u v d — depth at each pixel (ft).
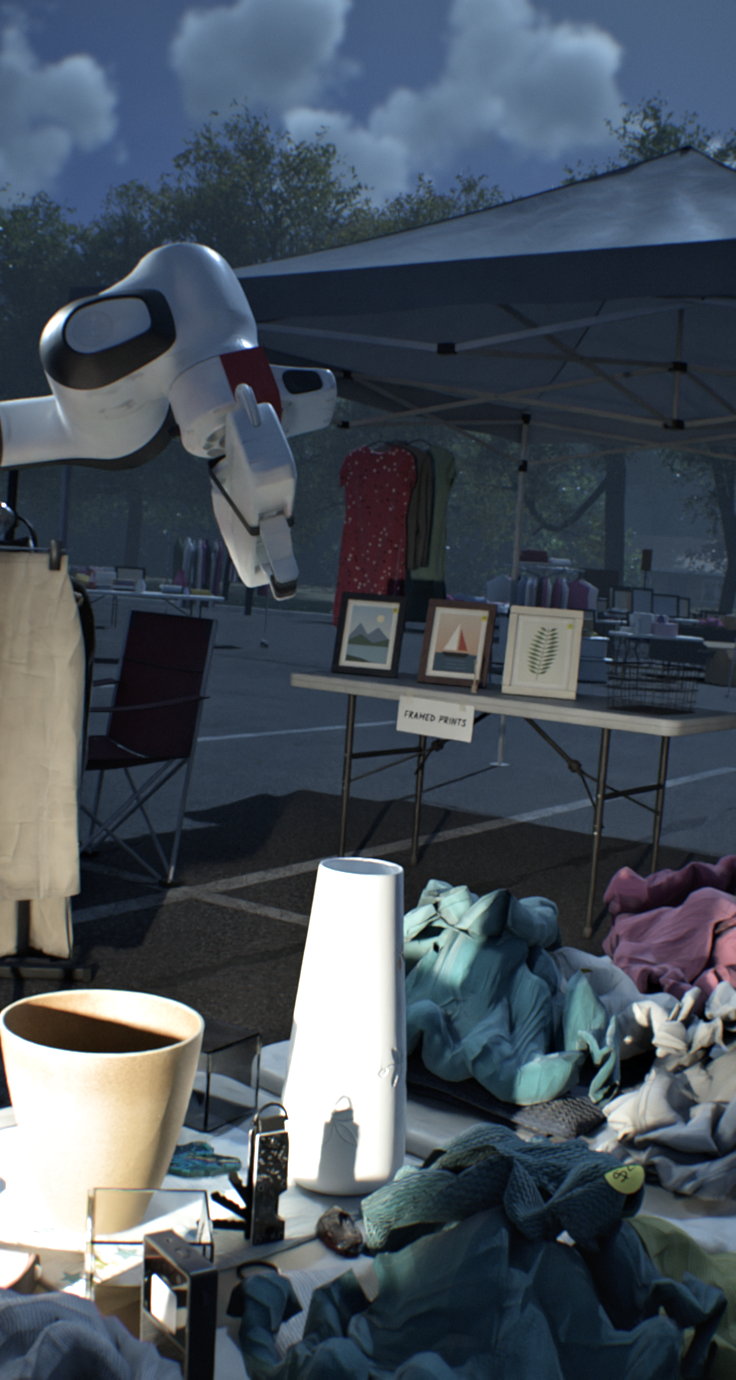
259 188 136.615
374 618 16.942
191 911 14.462
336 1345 2.293
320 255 18.286
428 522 23.940
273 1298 2.542
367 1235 2.859
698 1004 5.029
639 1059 4.739
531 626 15.565
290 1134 3.516
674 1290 2.412
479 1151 2.863
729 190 16.965
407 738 31.903
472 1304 2.470
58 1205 3.156
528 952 4.612
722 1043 3.923
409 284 14.858
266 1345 2.462
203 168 140.448
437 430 135.133
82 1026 3.459
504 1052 4.128
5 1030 3.111
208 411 3.546
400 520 23.695
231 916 14.388
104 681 16.749
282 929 14.020
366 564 24.149
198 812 20.359
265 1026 10.934
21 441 3.916
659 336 23.262
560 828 21.218
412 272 14.831
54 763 7.796
